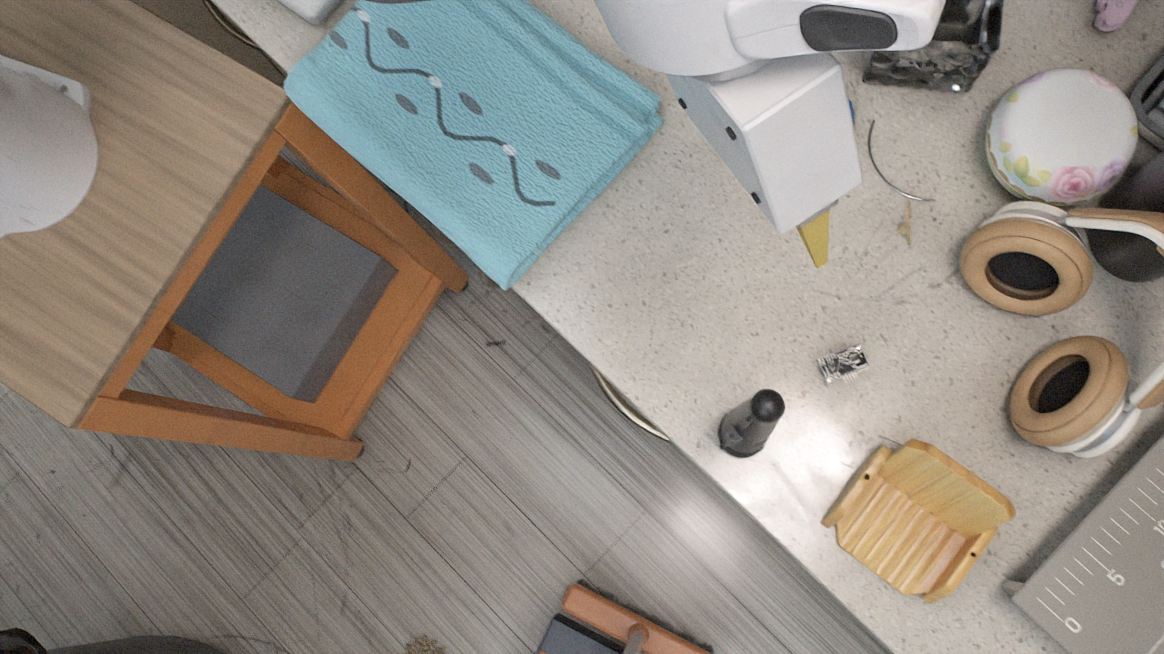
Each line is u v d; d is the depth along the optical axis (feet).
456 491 5.822
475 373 5.929
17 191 3.086
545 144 2.877
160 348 5.601
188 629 5.861
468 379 5.928
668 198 2.879
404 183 2.884
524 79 2.915
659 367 2.799
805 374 2.750
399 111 2.945
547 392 5.861
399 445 5.907
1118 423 2.415
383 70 2.974
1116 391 2.363
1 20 3.425
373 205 4.264
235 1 3.147
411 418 5.926
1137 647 2.354
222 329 5.279
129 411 3.413
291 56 3.092
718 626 5.530
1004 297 2.638
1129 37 2.809
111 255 3.229
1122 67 2.796
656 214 2.875
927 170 2.809
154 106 3.303
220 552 5.918
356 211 5.704
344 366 5.514
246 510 5.944
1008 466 2.649
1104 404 2.360
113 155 3.289
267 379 5.204
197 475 6.015
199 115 3.279
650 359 2.806
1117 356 2.408
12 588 6.025
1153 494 2.408
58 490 6.098
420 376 5.964
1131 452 2.621
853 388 2.729
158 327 3.312
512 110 2.907
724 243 2.838
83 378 3.167
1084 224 2.377
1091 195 2.552
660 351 2.806
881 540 2.629
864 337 2.749
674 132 2.911
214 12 3.668
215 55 3.310
